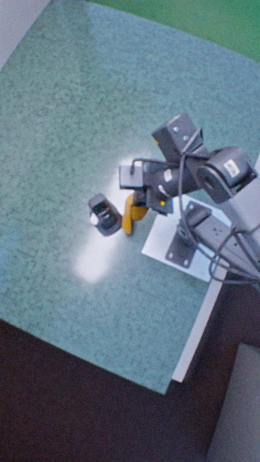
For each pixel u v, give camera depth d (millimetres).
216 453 1379
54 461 1473
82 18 856
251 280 481
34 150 788
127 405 1525
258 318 1595
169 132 392
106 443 1493
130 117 803
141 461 1477
